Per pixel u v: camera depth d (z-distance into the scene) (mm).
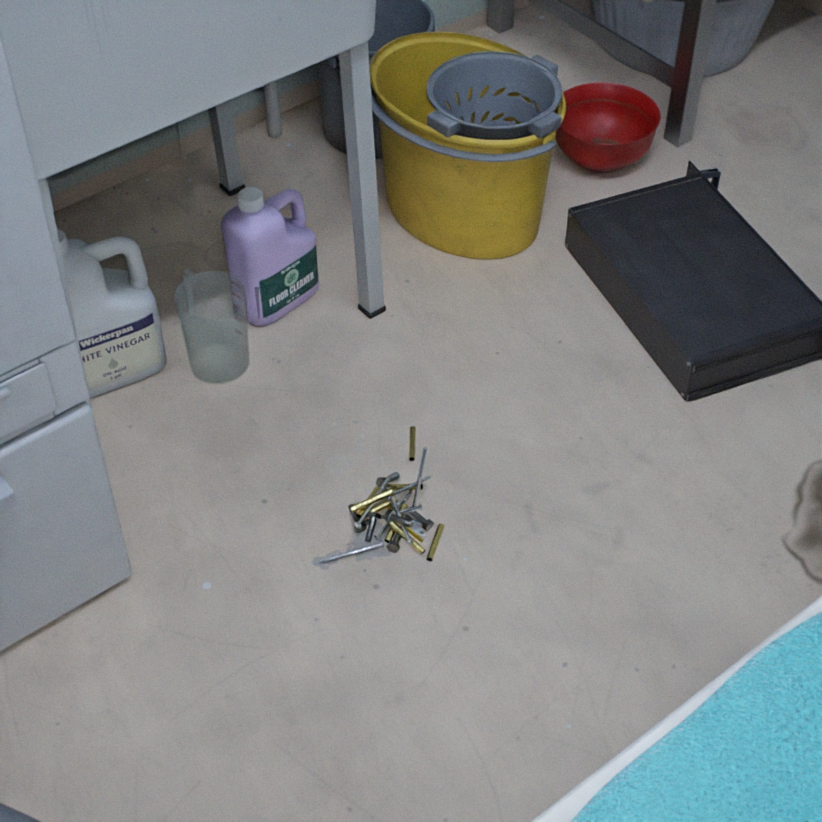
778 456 2077
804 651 768
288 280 2247
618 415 2137
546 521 1992
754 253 2276
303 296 2302
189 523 1991
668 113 2596
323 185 2542
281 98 2683
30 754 1734
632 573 1927
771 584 1913
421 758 1729
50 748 1739
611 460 2073
